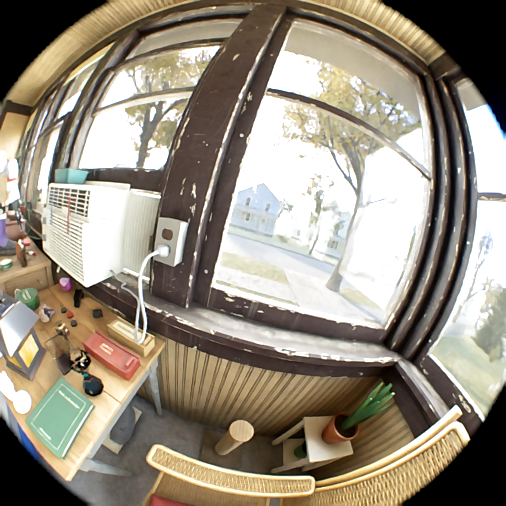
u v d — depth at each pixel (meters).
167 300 0.475
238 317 0.511
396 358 0.391
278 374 0.504
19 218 0.250
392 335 0.463
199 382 0.561
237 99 0.318
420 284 0.392
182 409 0.664
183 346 0.516
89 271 0.360
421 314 0.385
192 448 0.503
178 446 0.487
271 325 0.512
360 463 0.213
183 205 0.403
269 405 0.564
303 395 0.529
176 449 0.464
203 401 0.604
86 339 0.318
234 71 0.289
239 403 0.577
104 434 0.166
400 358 0.389
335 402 0.536
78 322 0.381
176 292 0.464
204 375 0.548
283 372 0.476
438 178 0.298
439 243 0.324
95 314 0.447
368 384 0.496
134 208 0.475
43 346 0.201
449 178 0.250
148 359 0.411
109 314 0.506
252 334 0.445
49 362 0.181
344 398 0.527
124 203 0.448
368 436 0.303
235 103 0.323
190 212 0.406
